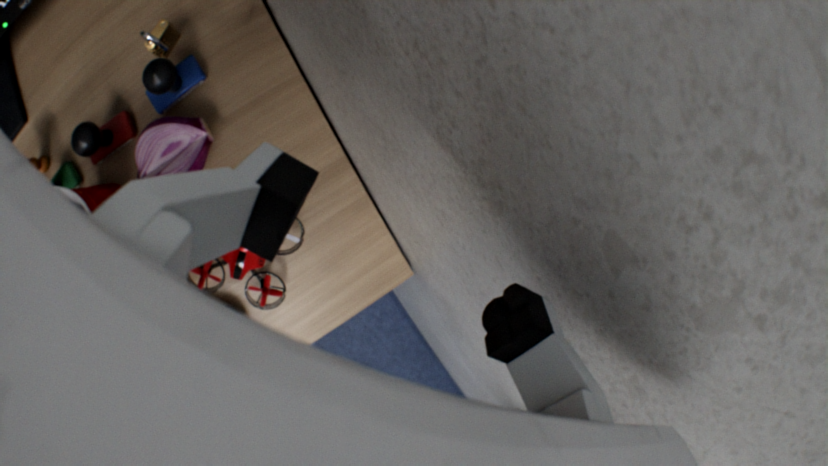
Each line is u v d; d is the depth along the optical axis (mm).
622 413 112
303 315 355
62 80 175
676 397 71
